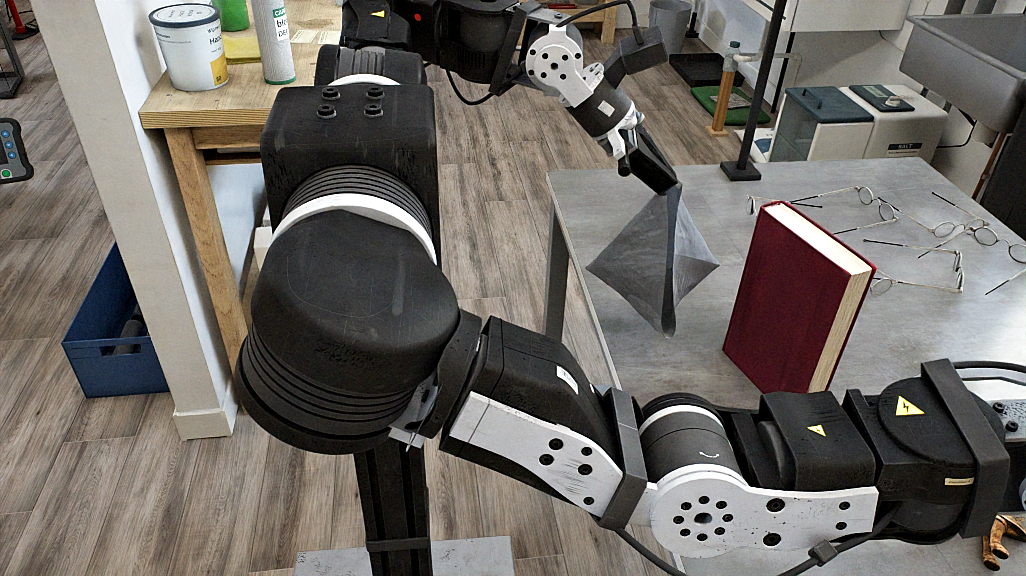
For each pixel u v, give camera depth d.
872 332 1.011
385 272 0.381
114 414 1.904
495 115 3.494
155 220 1.473
